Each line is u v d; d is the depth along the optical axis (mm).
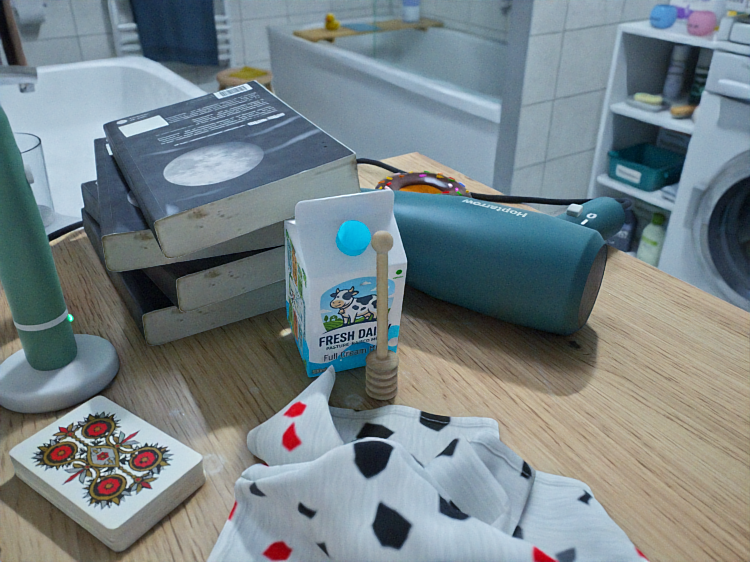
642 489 353
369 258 389
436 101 2369
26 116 1288
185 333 468
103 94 1350
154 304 454
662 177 2167
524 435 387
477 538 277
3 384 401
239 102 531
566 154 2219
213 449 376
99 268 551
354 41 3503
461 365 443
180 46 3012
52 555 317
